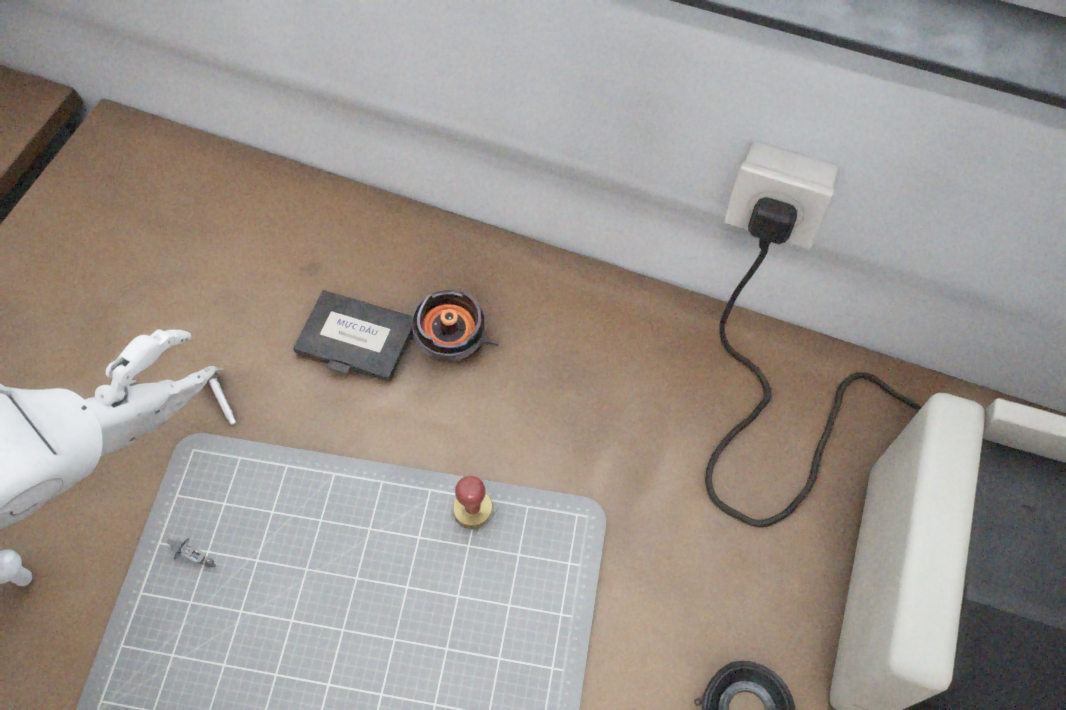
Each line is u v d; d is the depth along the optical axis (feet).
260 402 3.391
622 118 2.999
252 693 2.921
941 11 2.408
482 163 3.469
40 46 3.936
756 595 3.073
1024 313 3.053
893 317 3.320
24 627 3.024
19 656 2.982
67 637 3.009
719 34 2.585
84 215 3.770
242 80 3.599
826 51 2.501
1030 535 2.642
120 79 3.917
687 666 2.970
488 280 3.630
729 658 2.981
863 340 3.497
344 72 3.329
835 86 2.584
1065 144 2.463
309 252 3.689
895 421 3.358
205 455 3.285
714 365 3.461
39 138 3.989
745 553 3.137
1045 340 3.123
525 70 2.982
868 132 2.674
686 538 3.160
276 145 3.890
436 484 3.237
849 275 3.220
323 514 3.187
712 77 2.721
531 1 2.738
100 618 3.037
